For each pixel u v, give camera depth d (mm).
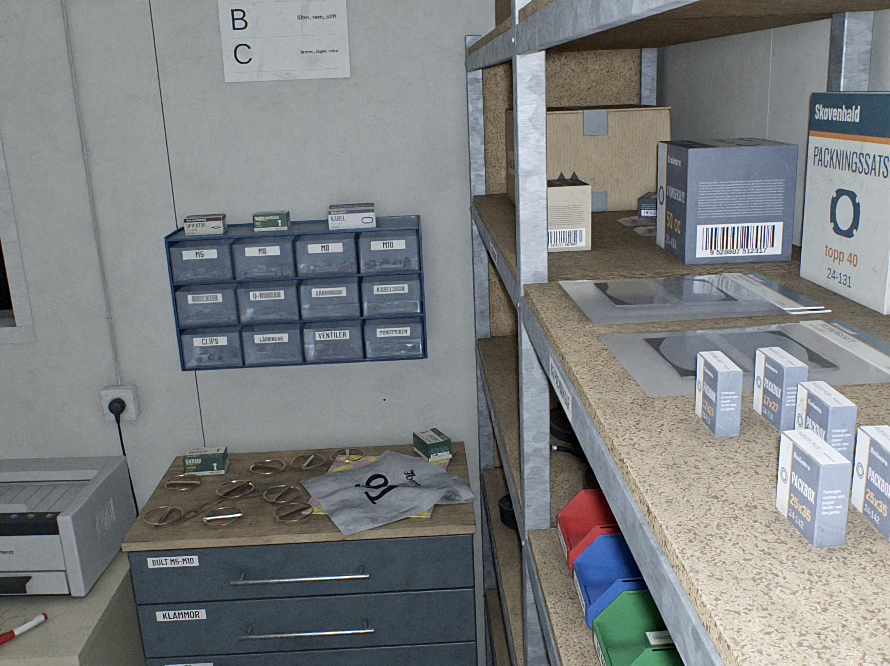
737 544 482
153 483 2351
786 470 502
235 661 1963
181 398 2287
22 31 2026
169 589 1907
